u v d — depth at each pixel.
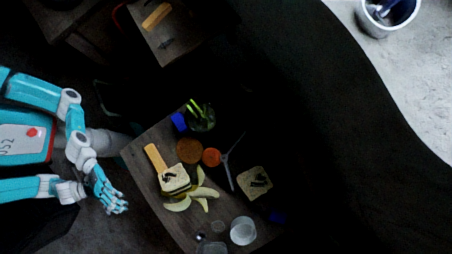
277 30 0.405
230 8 0.528
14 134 0.434
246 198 0.604
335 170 0.540
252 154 0.618
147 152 0.612
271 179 0.606
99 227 1.478
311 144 0.611
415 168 0.220
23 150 0.461
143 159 0.635
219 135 0.630
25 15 1.824
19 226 1.097
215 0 0.535
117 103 1.592
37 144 0.498
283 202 0.595
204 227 0.600
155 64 1.034
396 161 0.246
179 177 0.558
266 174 0.570
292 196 0.595
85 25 0.893
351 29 0.214
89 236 1.471
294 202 0.592
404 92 0.200
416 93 0.199
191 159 0.616
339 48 0.261
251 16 0.467
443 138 0.190
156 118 1.556
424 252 0.318
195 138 0.624
